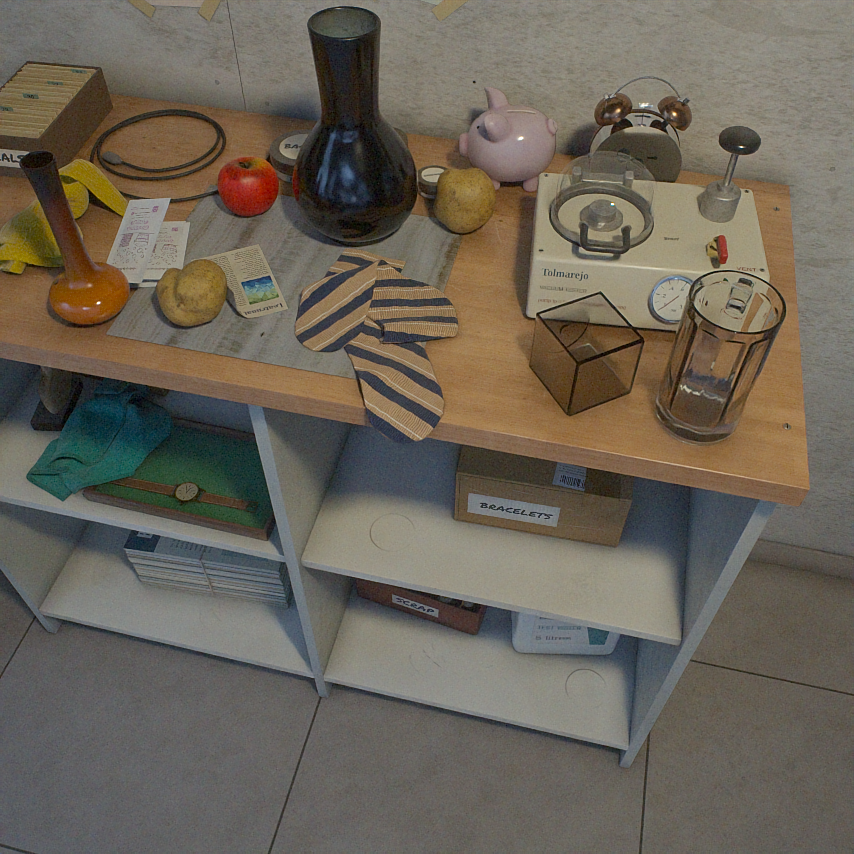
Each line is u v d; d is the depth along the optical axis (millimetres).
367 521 1245
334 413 873
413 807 1440
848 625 1666
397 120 1187
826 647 1636
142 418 1321
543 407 857
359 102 893
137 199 1076
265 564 1477
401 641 1531
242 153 1149
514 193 1095
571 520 1189
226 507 1252
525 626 1427
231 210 1039
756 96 1047
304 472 1144
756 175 1126
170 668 1596
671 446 826
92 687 1570
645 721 1322
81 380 1422
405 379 871
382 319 926
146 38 1180
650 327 920
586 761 1492
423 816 1430
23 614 1665
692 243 911
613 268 891
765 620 1672
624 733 1426
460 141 1065
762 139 1086
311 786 1460
